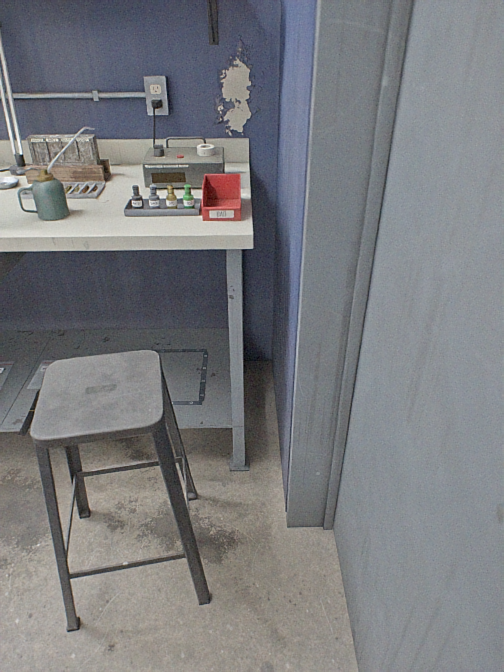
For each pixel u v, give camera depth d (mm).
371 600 1059
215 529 1529
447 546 652
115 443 1829
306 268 1021
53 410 1036
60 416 1020
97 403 1054
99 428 991
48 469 1011
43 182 1222
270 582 1388
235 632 1278
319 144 880
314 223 965
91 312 2083
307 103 917
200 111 1645
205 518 1561
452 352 628
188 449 1804
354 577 1225
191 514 1574
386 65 801
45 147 1485
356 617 1209
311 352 1145
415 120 750
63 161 1514
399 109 825
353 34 785
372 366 1024
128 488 1659
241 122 1668
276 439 1845
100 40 1522
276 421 1925
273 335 2100
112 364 1168
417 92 740
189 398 1721
